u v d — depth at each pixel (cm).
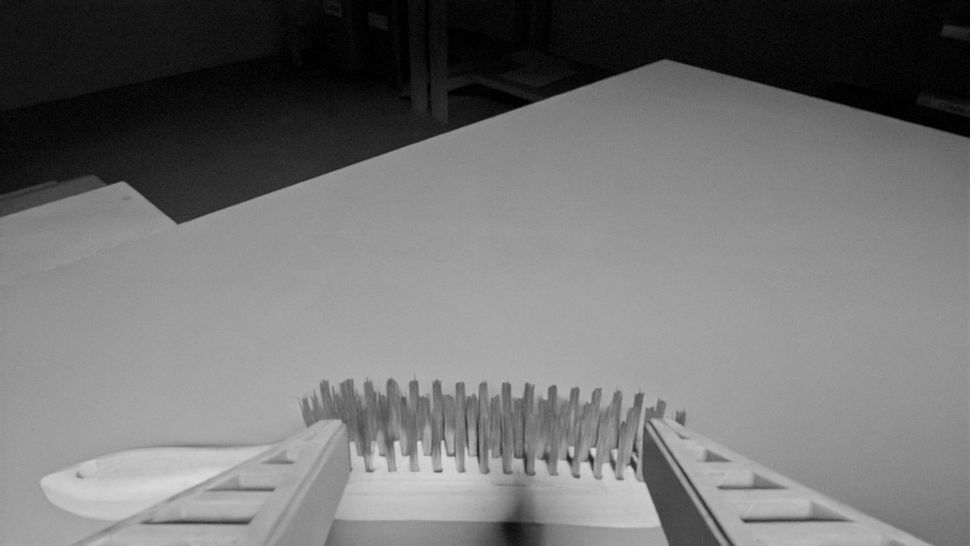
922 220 54.3
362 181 57.4
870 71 226.2
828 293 45.1
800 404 36.0
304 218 51.7
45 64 287.3
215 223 50.7
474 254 48.0
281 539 8.5
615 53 294.6
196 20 325.8
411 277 45.3
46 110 285.1
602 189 57.4
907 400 36.5
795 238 51.2
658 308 43.1
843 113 75.6
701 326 41.6
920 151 66.8
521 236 50.3
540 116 71.8
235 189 226.8
